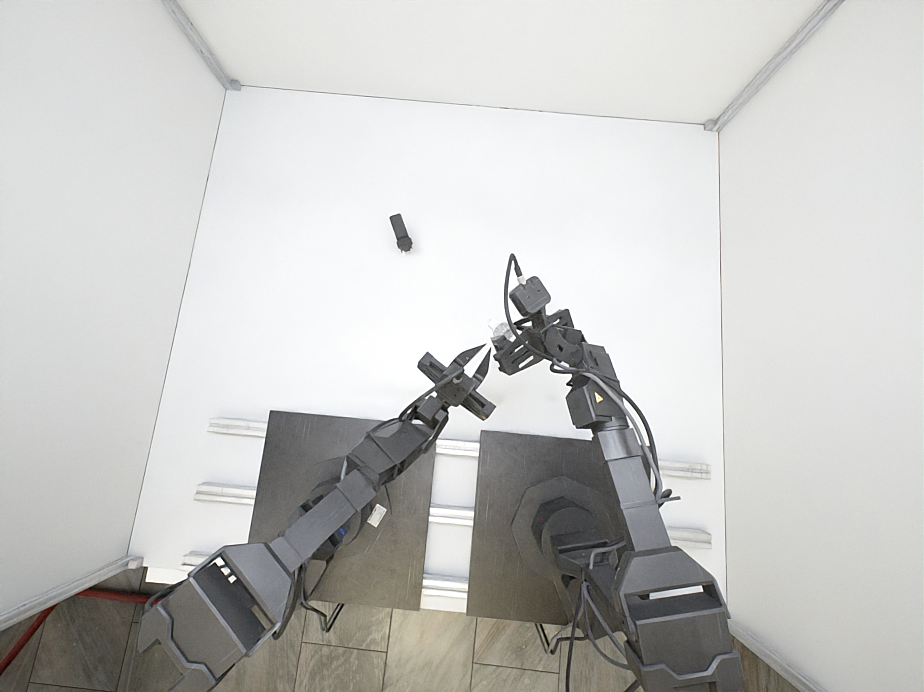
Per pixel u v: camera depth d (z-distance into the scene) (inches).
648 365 34.89
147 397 32.82
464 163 38.03
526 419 34.09
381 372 34.72
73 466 26.99
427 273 36.21
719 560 32.30
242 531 32.55
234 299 35.75
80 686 57.57
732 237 35.15
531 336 22.98
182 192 34.63
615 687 57.73
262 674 57.86
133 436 31.76
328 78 37.43
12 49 21.46
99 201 27.10
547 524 28.31
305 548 16.97
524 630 58.90
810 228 27.18
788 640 26.02
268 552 16.04
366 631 58.81
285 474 31.91
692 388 34.57
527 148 38.31
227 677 57.79
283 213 37.13
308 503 26.30
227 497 31.84
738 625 30.05
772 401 29.04
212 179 37.67
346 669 58.00
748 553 30.02
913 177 21.13
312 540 17.28
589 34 30.80
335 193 37.48
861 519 22.14
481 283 36.07
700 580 14.94
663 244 36.74
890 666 20.16
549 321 22.29
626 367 34.85
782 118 30.65
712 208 37.34
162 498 32.95
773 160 31.16
